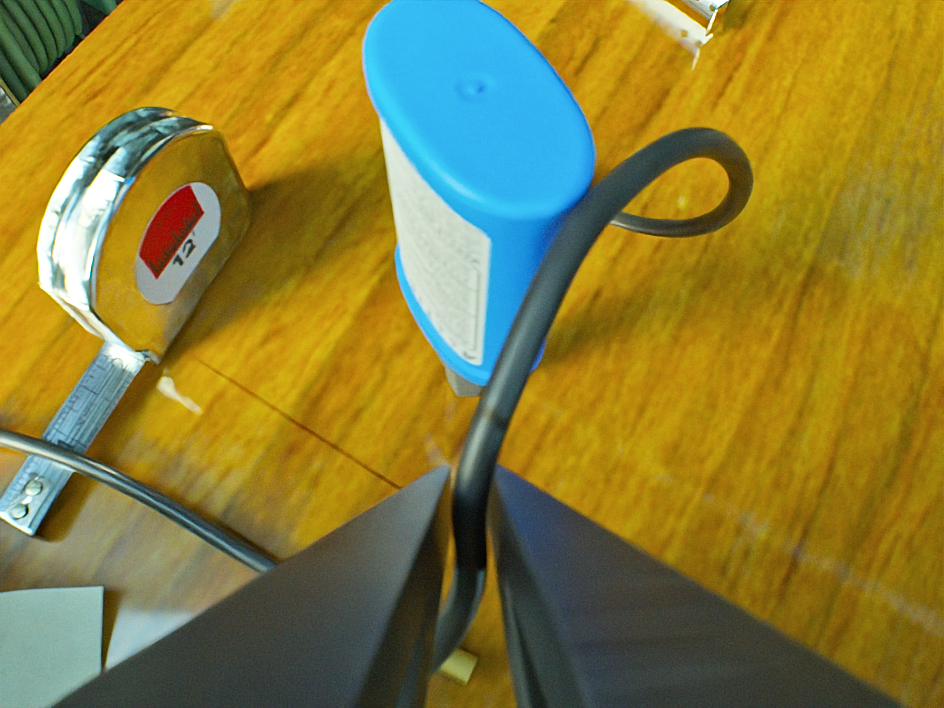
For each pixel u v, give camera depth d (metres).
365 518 0.075
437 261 0.111
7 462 0.181
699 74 0.232
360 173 0.214
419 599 0.071
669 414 0.192
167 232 0.168
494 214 0.085
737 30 0.240
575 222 0.084
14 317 0.195
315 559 0.065
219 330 0.196
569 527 0.073
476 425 0.083
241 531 0.178
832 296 0.206
